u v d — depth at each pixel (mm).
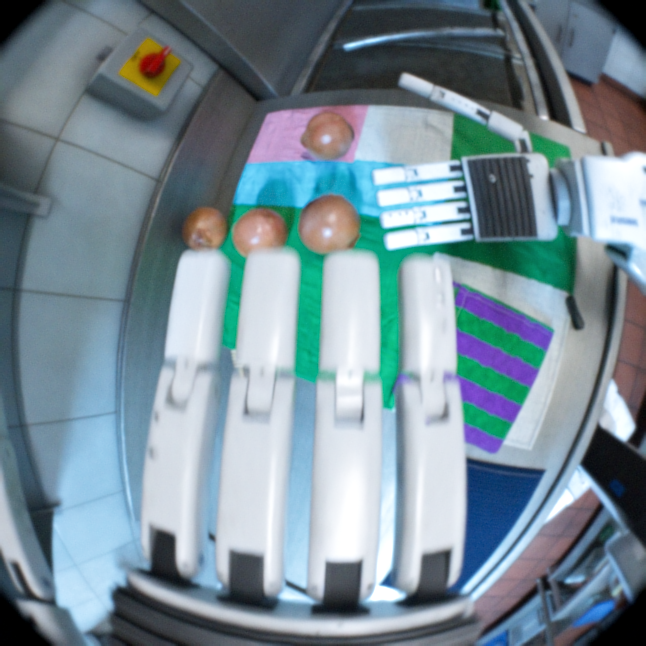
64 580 167
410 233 236
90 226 275
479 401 271
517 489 248
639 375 643
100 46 134
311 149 328
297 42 391
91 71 152
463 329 283
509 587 761
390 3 403
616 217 102
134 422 399
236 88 382
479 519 262
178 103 316
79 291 286
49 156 172
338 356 61
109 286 333
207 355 63
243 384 62
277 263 66
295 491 372
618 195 94
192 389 61
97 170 251
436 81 389
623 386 694
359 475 50
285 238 357
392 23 420
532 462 246
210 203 451
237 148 448
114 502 365
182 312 64
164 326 434
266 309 64
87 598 199
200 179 410
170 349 62
